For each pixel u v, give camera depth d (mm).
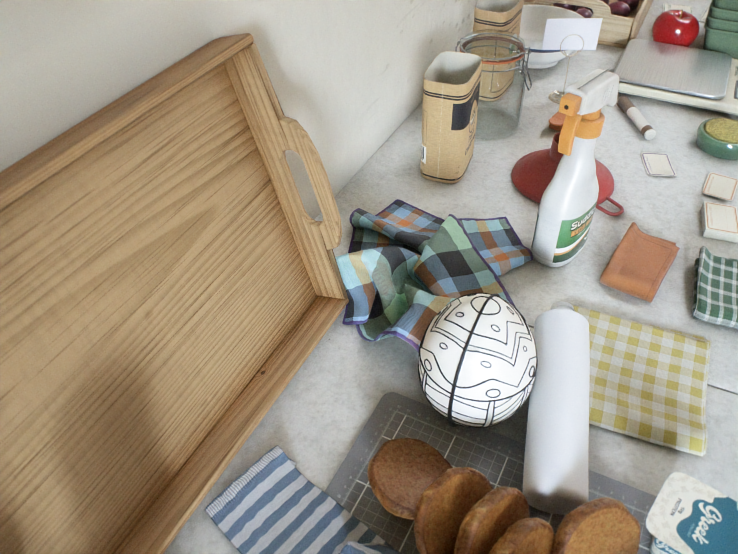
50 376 438
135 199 486
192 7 512
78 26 421
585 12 1203
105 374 477
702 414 577
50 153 398
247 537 510
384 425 585
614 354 635
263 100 555
